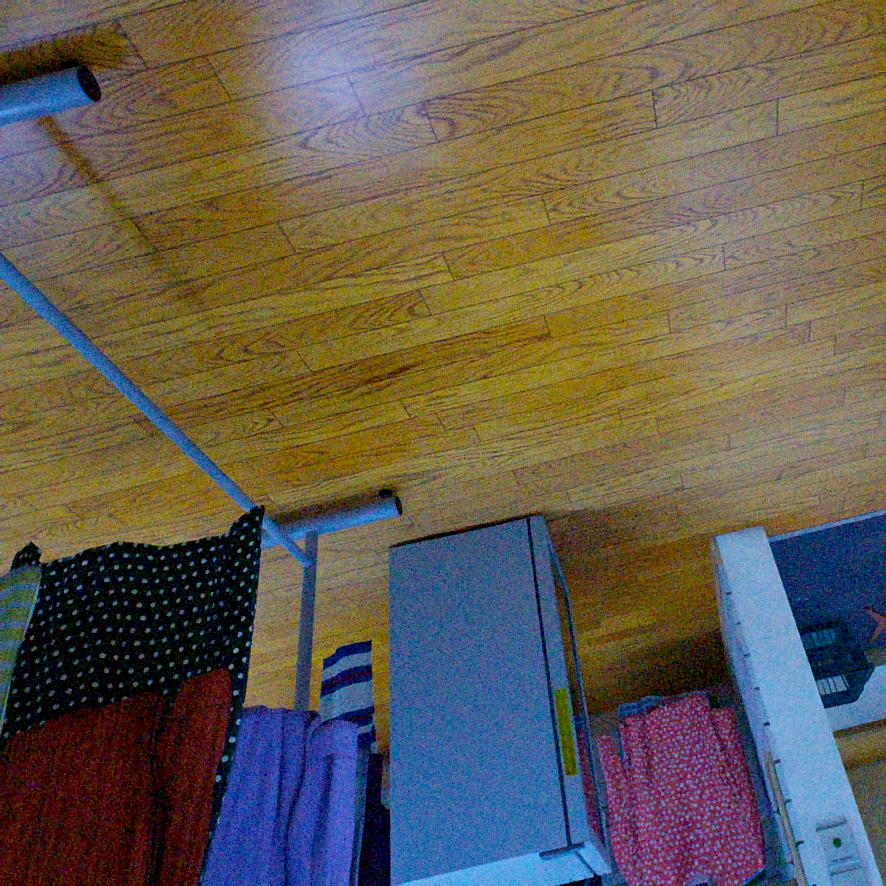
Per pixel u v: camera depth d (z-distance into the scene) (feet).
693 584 9.490
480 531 7.541
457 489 7.082
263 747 4.552
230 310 5.095
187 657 3.929
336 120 4.256
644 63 4.332
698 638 10.825
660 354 6.196
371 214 4.743
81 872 3.117
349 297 5.193
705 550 8.873
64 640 4.051
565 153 4.670
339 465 6.512
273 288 5.025
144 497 6.363
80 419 5.581
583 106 4.461
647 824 9.026
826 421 7.344
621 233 5.205
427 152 4.500
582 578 8.840
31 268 4.598
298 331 5.335
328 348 5.502
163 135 4.144
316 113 4.206
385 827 10.333
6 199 4.252
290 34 3.879
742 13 4.219
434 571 7.334
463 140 4.484
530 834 5.938
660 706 9.749
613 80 4.375
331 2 3.802
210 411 5.759
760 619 8.042
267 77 4.016
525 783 6.156
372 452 6.462
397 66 4.095
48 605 4.204
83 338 4.376
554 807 6.034
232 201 4.508
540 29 4.086
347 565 7.718
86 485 6.124
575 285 5.480
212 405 5.716
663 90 4.477
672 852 8.819
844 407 7.223
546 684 6.604
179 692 3.494
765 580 8.279
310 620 6.263
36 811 3.298
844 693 11.814
